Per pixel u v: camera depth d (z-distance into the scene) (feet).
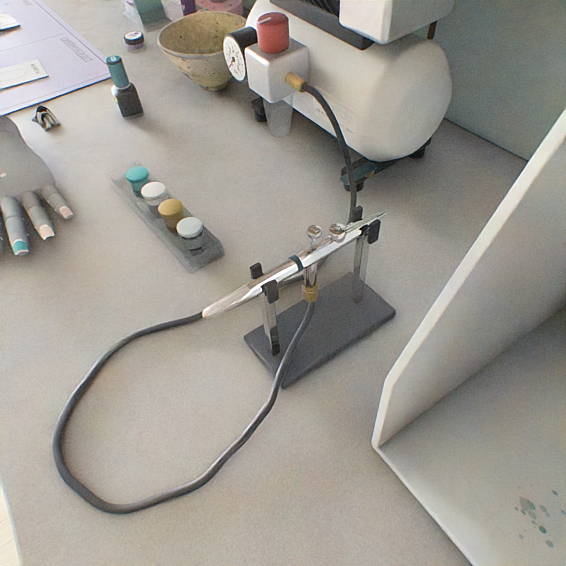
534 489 0.965
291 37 1.578
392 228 1.514
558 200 0.684
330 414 1.126
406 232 1.498
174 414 1.155
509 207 0.612
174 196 1.698
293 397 1.160
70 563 0.973
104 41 2.543
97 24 2.681
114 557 0.972
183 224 1.410
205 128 1.966
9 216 1.582
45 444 1.134
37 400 1.210
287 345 1.227
